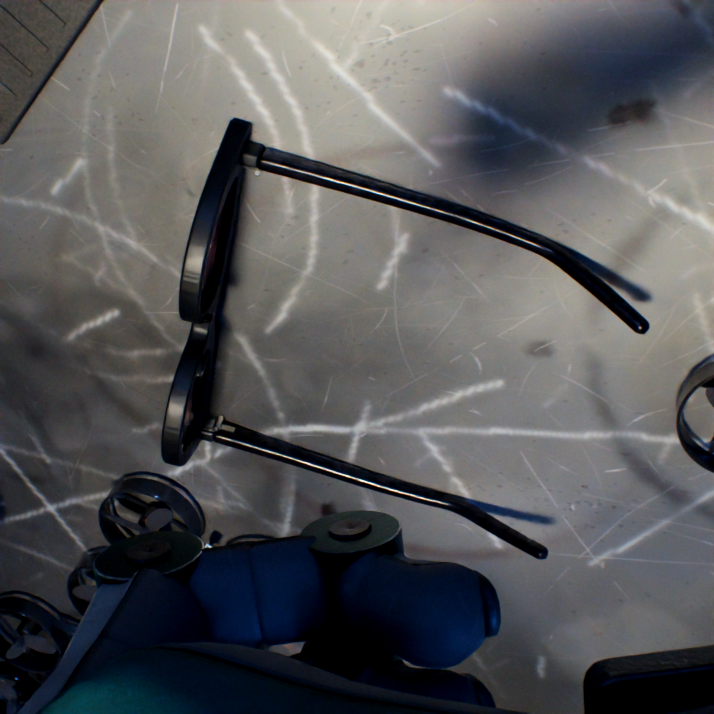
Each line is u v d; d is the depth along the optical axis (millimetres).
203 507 473
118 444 467
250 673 93
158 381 440
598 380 380
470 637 137
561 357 379
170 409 382
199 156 377
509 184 349
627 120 327
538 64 325
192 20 349
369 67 341
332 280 389
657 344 366
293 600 148
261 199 379
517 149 342
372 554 147
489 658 474
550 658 463
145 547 155
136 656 98
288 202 377
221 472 458
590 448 397
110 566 151
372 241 376
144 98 370
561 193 346
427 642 136
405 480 431
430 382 401
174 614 140
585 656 456
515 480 415
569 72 324
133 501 481
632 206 341
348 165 362
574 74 324
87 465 479
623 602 433
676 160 329
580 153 337
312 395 421
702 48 308
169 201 391
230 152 353
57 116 384
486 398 398
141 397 447
